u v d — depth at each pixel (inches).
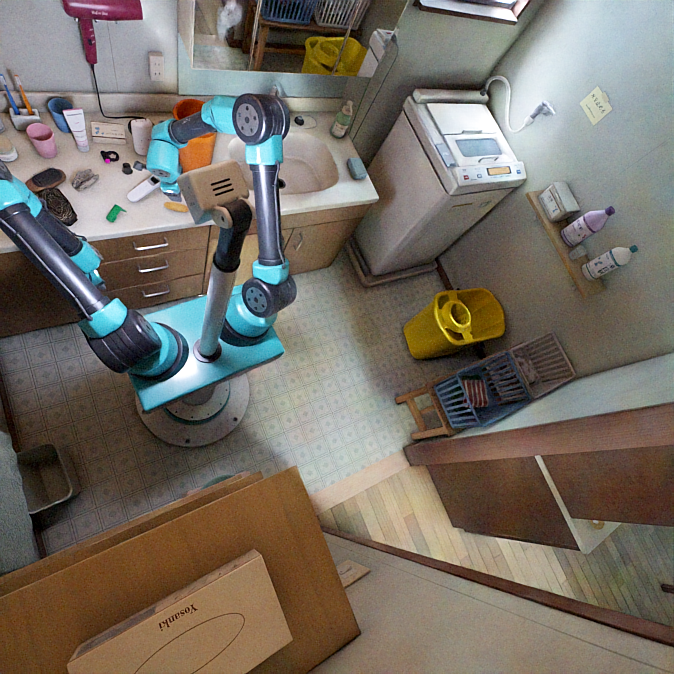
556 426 53.78
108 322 36.44
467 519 83.34
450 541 87.51
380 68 70.50
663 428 42.24
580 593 95.38
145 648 17.59
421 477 90.13
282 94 60.88
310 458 82.29
